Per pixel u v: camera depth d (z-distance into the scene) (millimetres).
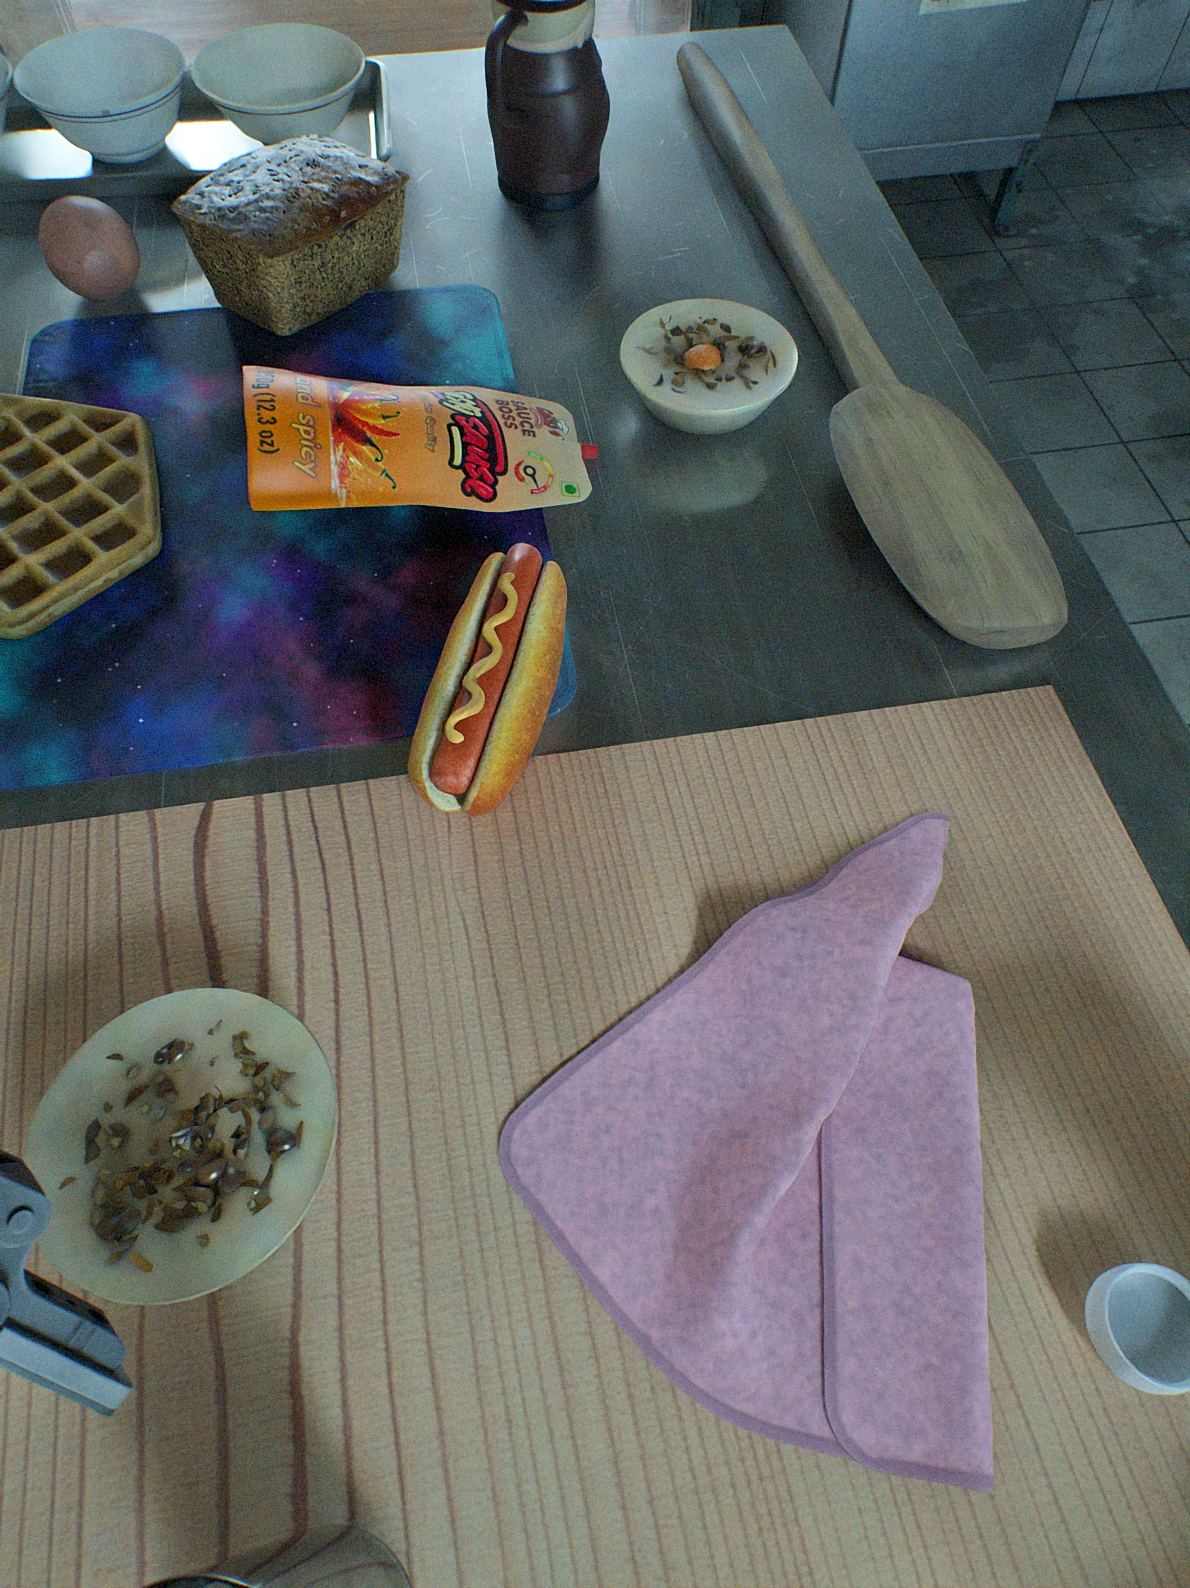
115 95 816
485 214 770
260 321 682
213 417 647
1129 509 1771
